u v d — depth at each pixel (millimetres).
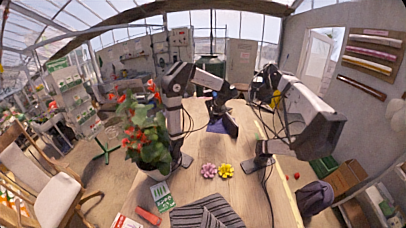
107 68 2557
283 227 225
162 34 2088
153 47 2264
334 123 142
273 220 253
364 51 370
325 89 2502
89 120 967
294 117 2081
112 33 2089
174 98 356
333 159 865
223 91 479
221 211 298
